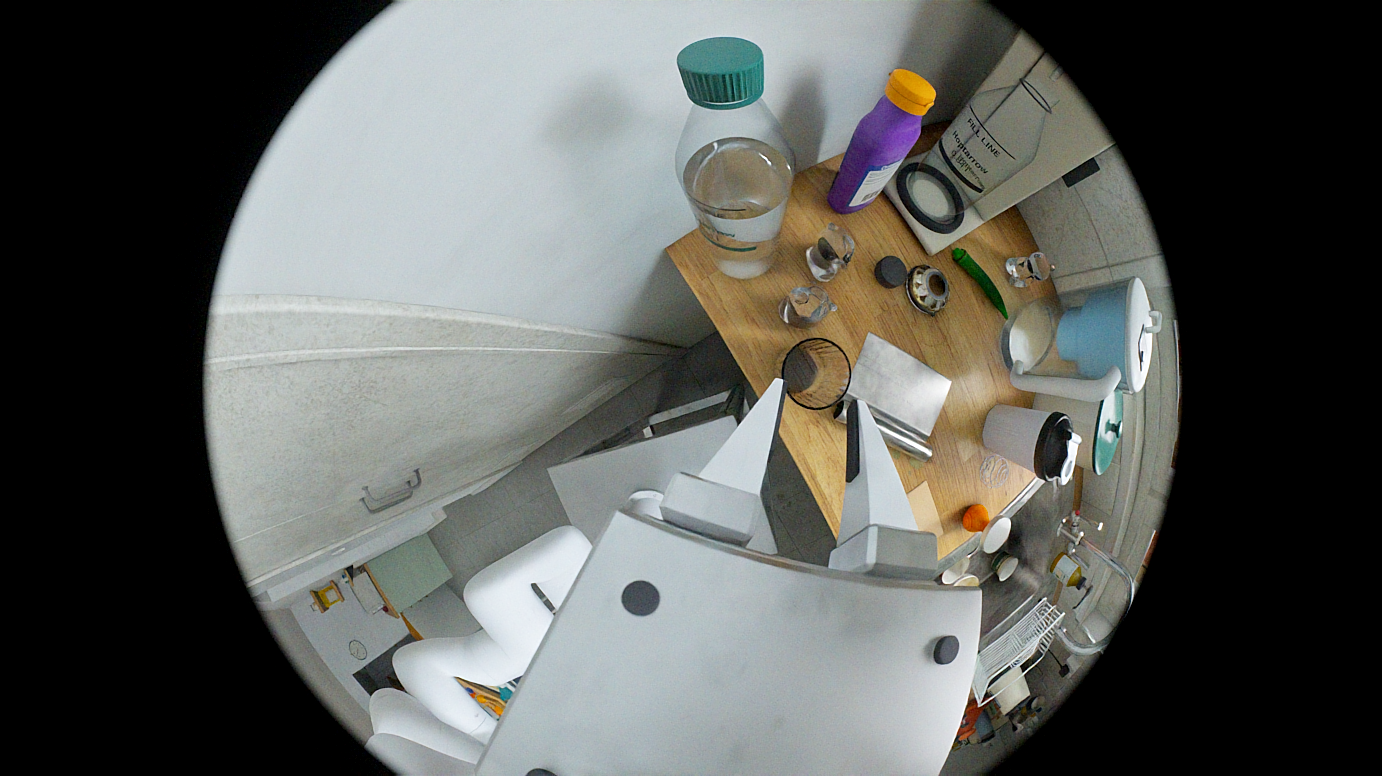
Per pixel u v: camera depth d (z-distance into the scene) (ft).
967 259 0.836
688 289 1.855
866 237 0.996
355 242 0.262
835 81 0.495
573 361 1.891
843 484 1.113
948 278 0.927
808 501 4.070
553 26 0.168
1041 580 0.782
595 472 1.937
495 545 5.651
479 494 5.532
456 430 1.572
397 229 0.336
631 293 1.433
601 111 0.412
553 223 0.674
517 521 5.324
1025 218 0.706
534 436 3.623
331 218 0.171
